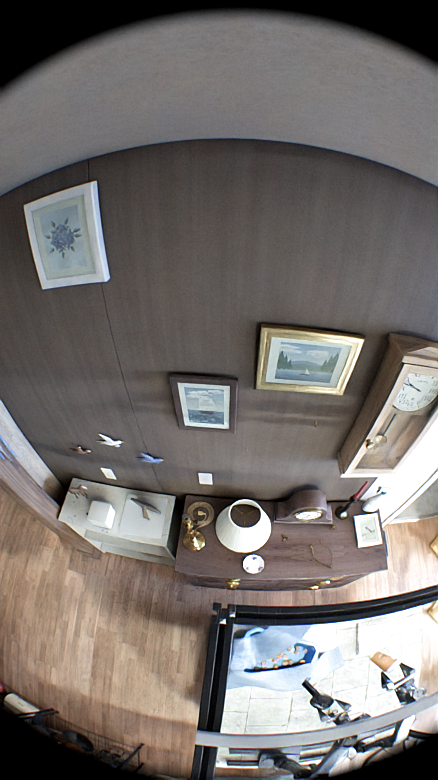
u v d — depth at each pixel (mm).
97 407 1119
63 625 1374
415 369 723
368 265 647
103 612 1566
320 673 730
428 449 1213
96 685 1011
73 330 848
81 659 1174
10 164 210
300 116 226
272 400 1025
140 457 1364
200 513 1489
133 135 320
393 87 71
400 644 814
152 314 804
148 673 1223
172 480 1505
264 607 386
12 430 1240
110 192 533
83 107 123
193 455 1308
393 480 1430
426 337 776
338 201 536
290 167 488
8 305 760
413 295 684
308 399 1011
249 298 756
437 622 1371
